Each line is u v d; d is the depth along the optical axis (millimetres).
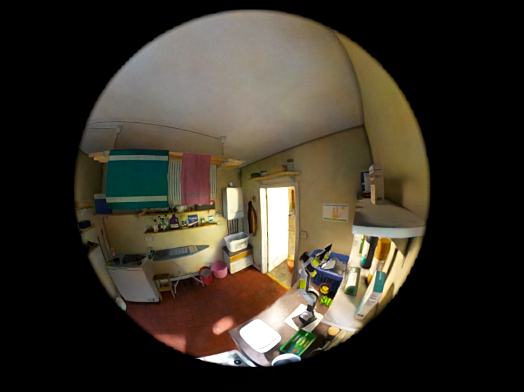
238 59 304
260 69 368
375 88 140
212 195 1068
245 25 121
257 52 268
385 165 334
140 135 714
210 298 1289
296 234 1392
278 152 1667
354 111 546
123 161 437
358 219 180
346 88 369
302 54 248
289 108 673
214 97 543
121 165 428
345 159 889
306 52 231
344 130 853
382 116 204
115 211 887
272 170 1513
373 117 324
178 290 1303
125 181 451
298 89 485
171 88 384
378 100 172
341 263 771
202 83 418
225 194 2222
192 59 253
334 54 183
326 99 519
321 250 1033
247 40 202
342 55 165
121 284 516
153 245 1430
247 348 222
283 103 625
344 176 911
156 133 781
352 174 840
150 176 567
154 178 585
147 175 554
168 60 204
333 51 168
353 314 104
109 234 864
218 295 1383
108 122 319
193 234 1937
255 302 1258
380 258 183
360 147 744
